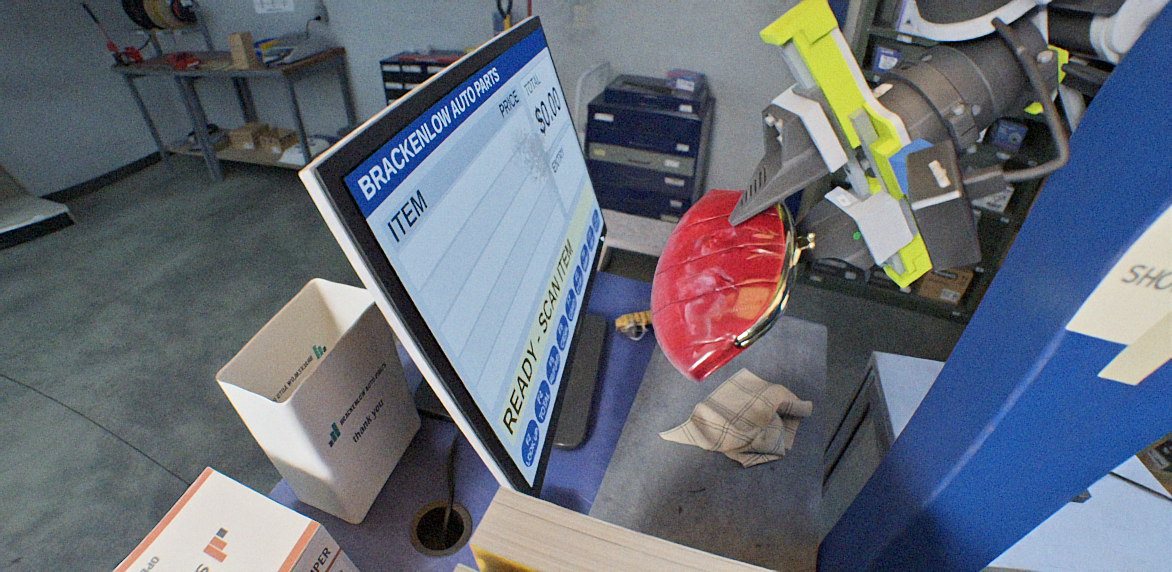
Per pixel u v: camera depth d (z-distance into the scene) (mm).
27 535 1390
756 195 272
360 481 515
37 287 2436
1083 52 253
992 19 202
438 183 370
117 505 1481
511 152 503
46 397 1829
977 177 190
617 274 2618
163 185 3500
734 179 2749
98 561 1335
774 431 600
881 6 1960
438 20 2706
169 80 3726
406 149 334
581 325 651
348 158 279
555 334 559
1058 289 214
